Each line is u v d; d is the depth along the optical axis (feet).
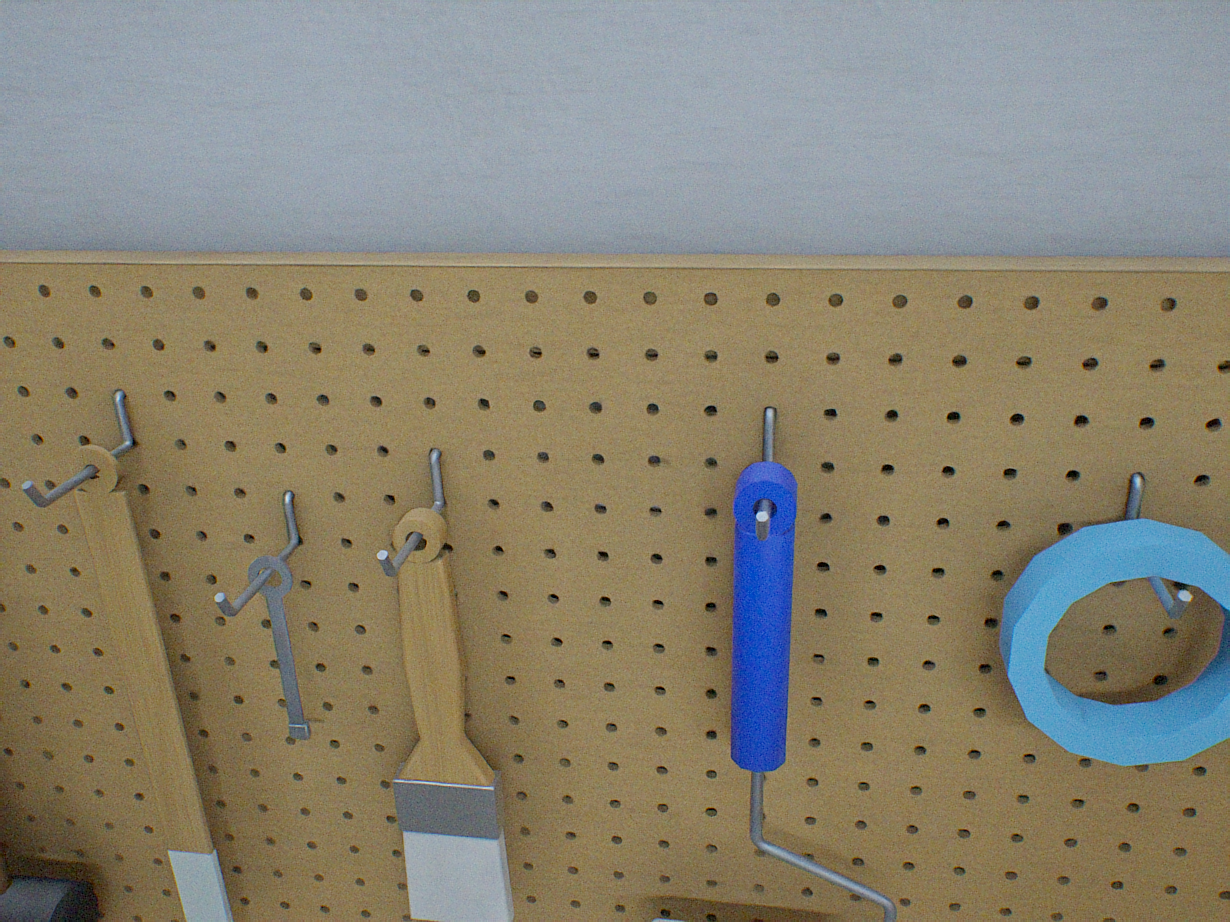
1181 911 1.867
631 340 1.585
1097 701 1.718
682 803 1.939
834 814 1.896
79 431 1.804
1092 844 1.837
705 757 1.887
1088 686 1.709
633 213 1.593
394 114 1.586
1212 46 1.386
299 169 1.644
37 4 1.600
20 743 2.137
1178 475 1.542
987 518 1.616
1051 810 1.820
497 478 1.717
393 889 2.147
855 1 1.428
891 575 1.681
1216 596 1.454
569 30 1.499
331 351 1.668
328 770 2.039
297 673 1.951
